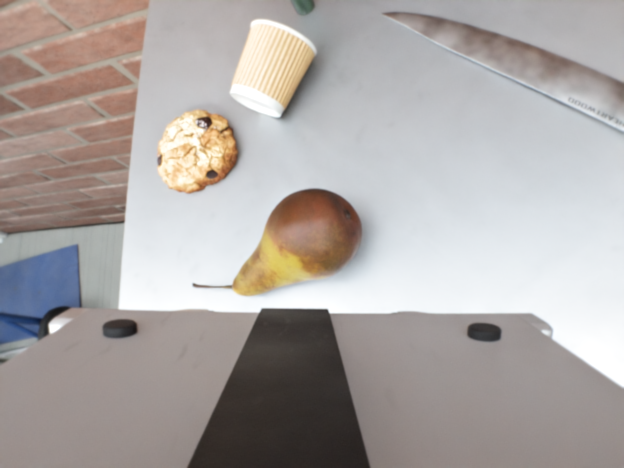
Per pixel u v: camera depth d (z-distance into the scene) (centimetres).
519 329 9.0
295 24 45.8
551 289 34.9
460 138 39.2
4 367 6.7
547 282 35.1
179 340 8.2
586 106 36.2
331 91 43.2
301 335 7.8
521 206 36.8
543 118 37.7
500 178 37.6
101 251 150.7
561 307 34.5
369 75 42.5
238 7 48.1
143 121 48.2
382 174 40.3
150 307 43.6
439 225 38.2
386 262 38.7
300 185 42.1
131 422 5.4
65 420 5.3
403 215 39.1
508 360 7.5
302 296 40.0
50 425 5.2
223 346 8.0
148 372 6.8
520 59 38.6
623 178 35.0
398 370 7.1
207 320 9.4
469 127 39.2
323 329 8.3
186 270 43.3
